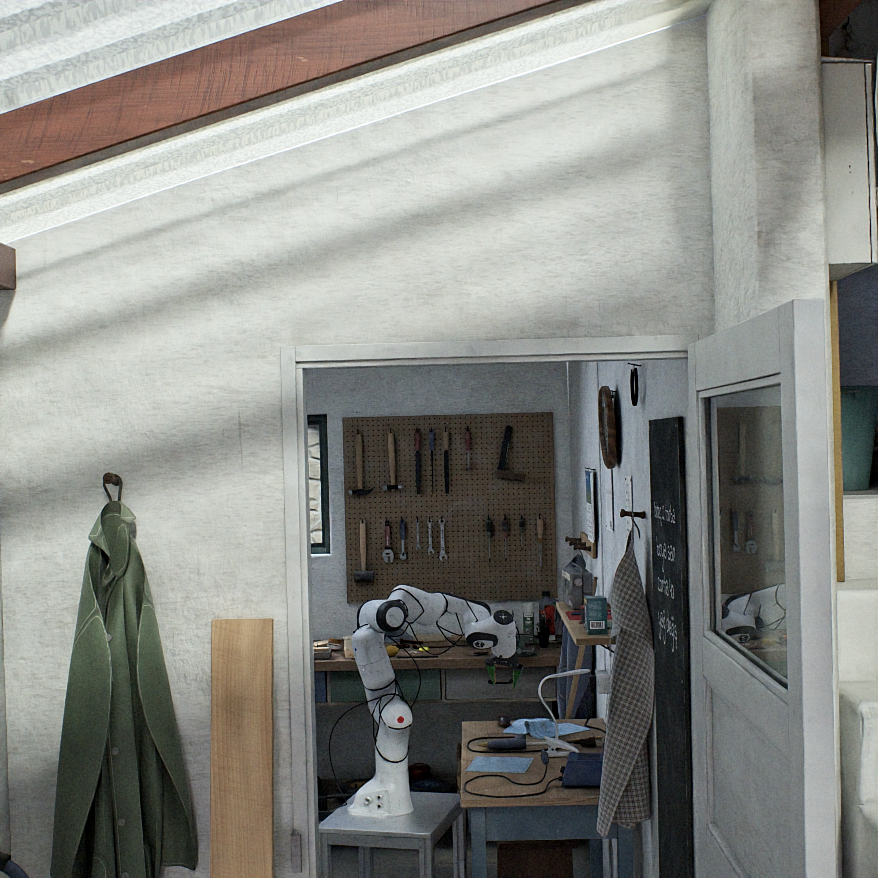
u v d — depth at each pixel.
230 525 2.784
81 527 2.792
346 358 2.772
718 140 2.659
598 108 2.766
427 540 6.401
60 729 2.794
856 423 3.130
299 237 2.782
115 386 2.792
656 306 2.761
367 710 6.434
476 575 6.395
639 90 2.764
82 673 2.693
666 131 2.762
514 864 4.503
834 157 2.417
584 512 5.685
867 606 2.548
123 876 2.694
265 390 2.783
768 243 2.385
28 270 2.797
